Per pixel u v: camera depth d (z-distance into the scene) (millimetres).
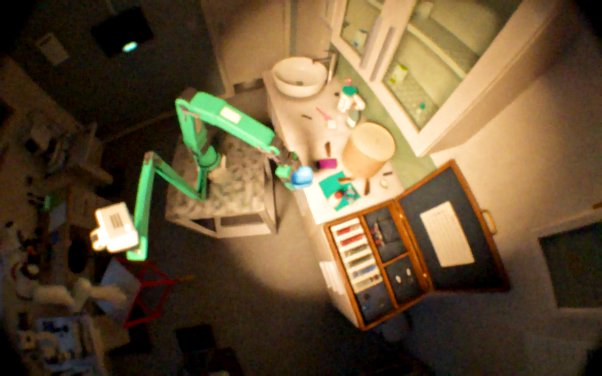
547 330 314
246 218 1611
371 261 985
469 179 643
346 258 984
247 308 1546
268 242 1792
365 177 1089
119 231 289
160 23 1229
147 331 1320
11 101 587
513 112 396
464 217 671
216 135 1134
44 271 765
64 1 528
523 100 351
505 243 518
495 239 562
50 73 895
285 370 1347
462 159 653
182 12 1239
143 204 444
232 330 1453
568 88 213
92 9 750
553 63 225
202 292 1556
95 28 872
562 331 257
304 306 1593
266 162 1588
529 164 389
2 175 556
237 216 1611
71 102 1301
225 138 1129
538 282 380
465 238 678
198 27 1449
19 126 714
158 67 1627
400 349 1454
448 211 748
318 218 983
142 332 1290
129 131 2147
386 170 1123
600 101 144
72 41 841
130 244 315
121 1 855
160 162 543
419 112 606
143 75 1610
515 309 464
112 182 1826
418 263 950
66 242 904
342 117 1256
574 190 260
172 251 1665
